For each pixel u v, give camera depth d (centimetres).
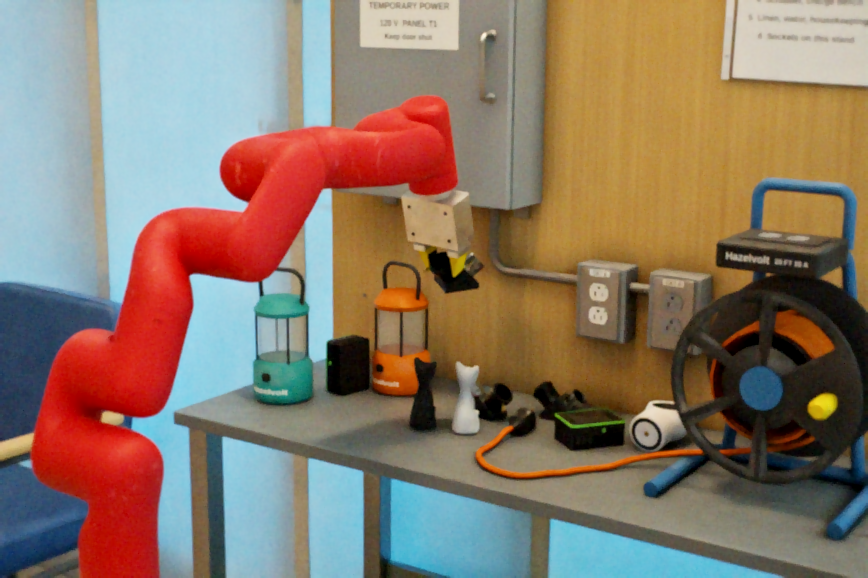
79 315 280.1
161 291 154.8
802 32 193.0
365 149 174.1
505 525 250.3
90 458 152.2
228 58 269.0
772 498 182.7
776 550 165.1
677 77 205.3
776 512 177.6
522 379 231.2
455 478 189.2
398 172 177.0
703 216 206.9
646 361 217.0
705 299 206.2
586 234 219.1
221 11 267.9
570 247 221.2
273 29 261.0
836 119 192.7
